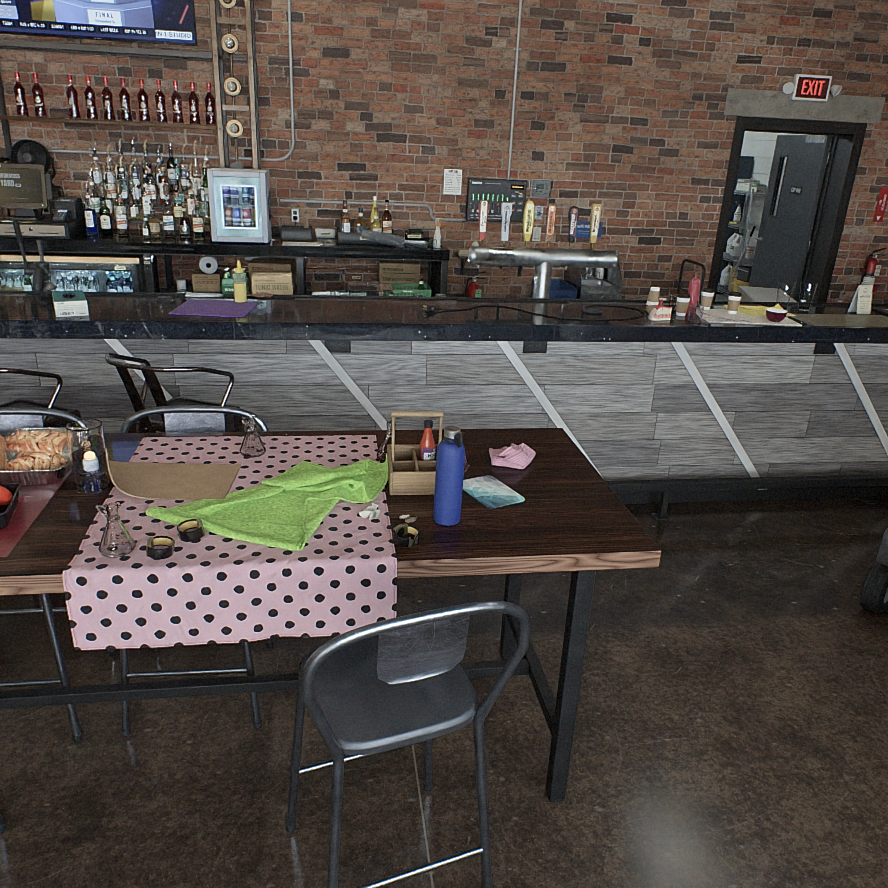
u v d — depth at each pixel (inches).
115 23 207.86
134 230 236.37
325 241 232.06
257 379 142.95
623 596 131.59
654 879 80.74
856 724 104.30
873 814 90.06
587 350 150.72
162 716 99.89
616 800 90.31
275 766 92.85
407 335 134.39
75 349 135.95
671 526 156.96
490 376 149.77
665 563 142.76
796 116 257.54
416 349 145.38
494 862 81.80
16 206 210.55
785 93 254.11
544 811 88.35
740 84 251.10
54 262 215.66
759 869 82.44
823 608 130.85
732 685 110.81
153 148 232.19
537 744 98.19
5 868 78.61
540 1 232.93
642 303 163.83
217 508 77.74
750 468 166.66
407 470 86.85
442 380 148.58
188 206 226.91
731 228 405.48
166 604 68.32
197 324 128.22
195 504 78.89
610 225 262.32
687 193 262.14
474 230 256.01
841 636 123.40
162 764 92.36
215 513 77.23
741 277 366.25
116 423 142.06
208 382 141.77
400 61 233.37
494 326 136.16
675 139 254.65
